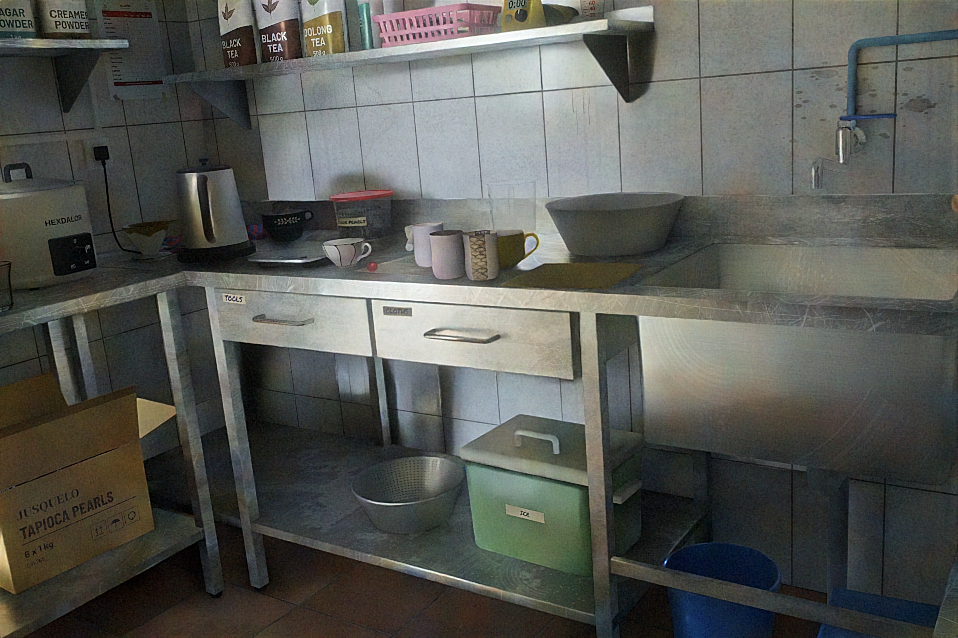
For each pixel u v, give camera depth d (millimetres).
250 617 2225
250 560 2321
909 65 1769
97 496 2159
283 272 2031
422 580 2332
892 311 1307
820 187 1622
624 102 2109
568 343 1623
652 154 2101
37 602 1980
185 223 2274
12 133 2390
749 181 1994
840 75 1841
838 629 1627
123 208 2682
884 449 1436
